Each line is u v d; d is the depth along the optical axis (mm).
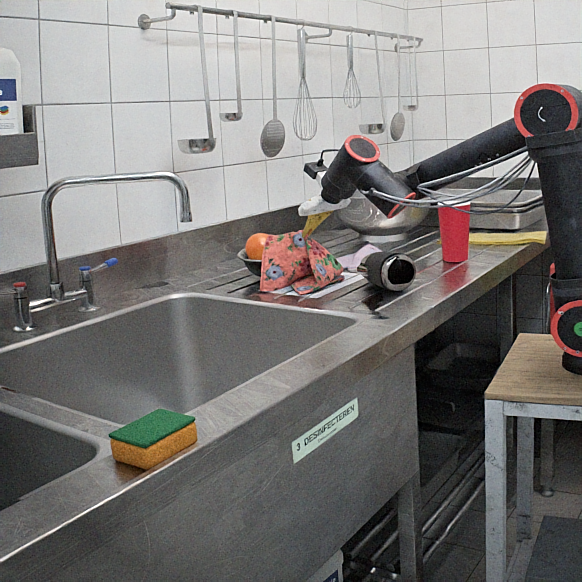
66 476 772
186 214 1521
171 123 1856
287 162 2319
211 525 880
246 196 2130
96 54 1629
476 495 1814
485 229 2388
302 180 2393
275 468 1011
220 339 1622
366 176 1500
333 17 2571
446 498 1797
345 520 1183
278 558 1006
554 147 1286
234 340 1603
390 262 1603
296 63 2367
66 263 1520
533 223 2462
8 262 1408
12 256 1417
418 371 2777
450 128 3056
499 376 1443
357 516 1220
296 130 2365
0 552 603
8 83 1266
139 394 1530
